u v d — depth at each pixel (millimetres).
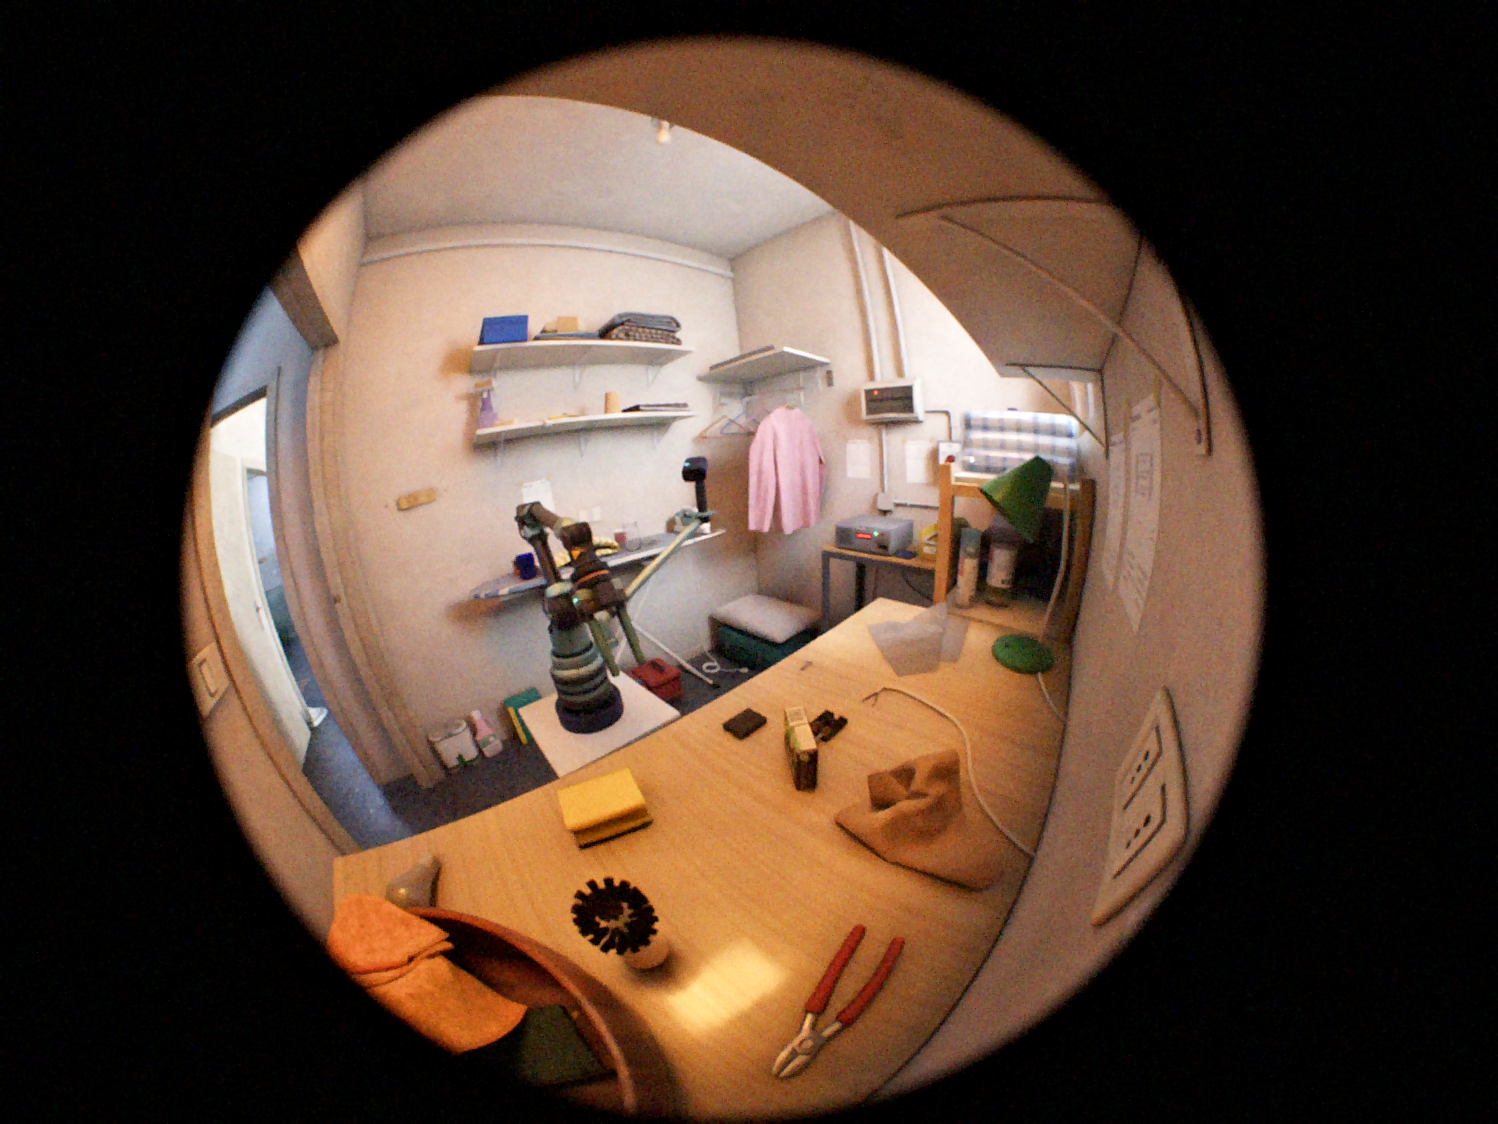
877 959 188
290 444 725
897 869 281
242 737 151
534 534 777
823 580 1848
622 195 1141
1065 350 296
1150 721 98
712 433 2269
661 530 2168
